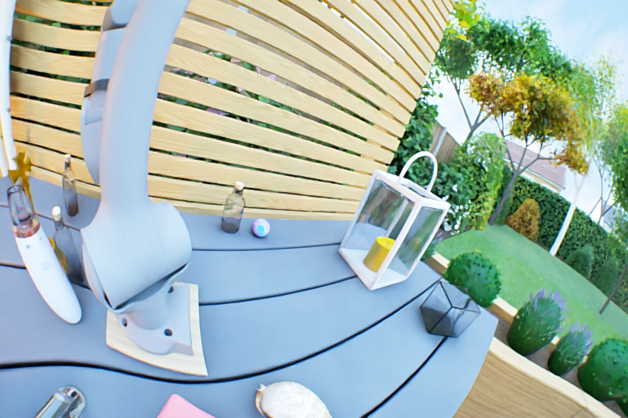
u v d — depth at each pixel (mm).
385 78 656
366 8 499
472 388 407
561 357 238
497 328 618
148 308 103
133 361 57
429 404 155
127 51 62
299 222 535
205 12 286
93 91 106
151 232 113
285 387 124
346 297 343
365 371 206
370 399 162
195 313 179
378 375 203
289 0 378
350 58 546
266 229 396
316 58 489
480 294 640
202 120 387
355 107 633
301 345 218
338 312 302
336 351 227
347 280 392
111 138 73
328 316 286
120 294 69
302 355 204
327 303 313
